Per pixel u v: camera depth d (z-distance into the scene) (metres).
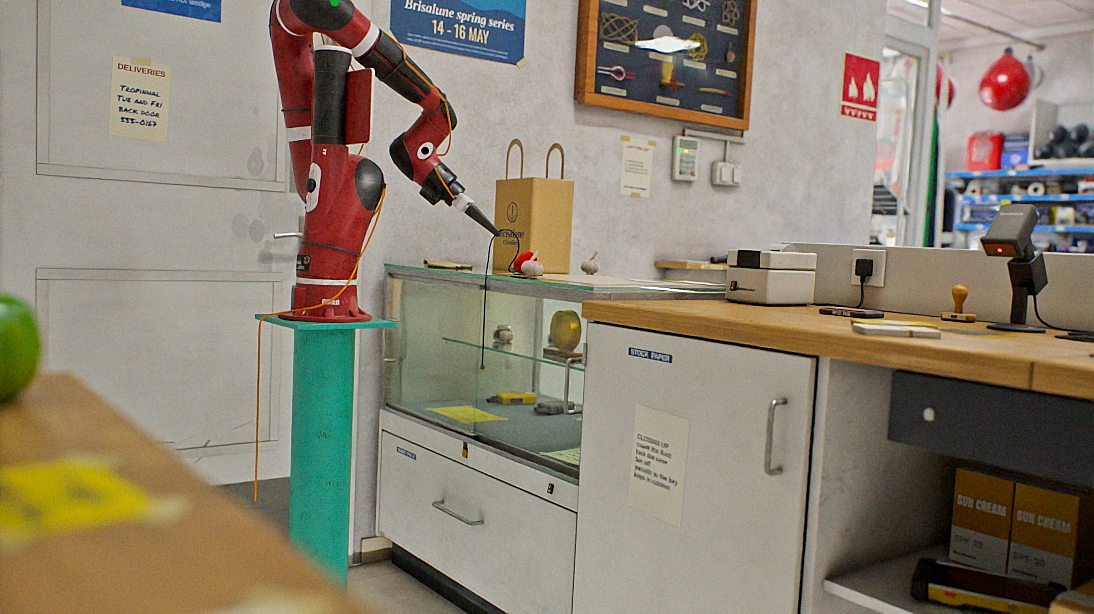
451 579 2.599
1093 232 8.573
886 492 1.628
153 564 0.395
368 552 2.872
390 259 2.833
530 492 2.201
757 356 1.583
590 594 1.951
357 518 2.849
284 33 2.132
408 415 2.668
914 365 1.345
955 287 1.863
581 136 3.241
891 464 1.629
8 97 2.273
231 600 0.362
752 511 1.595
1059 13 8.405
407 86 2.181
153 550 0.412
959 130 9.665
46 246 2.355
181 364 2.588
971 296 1.921
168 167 2.517
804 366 1.504
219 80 2.577
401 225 2.845
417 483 2.628
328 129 2.023
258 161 2.665
